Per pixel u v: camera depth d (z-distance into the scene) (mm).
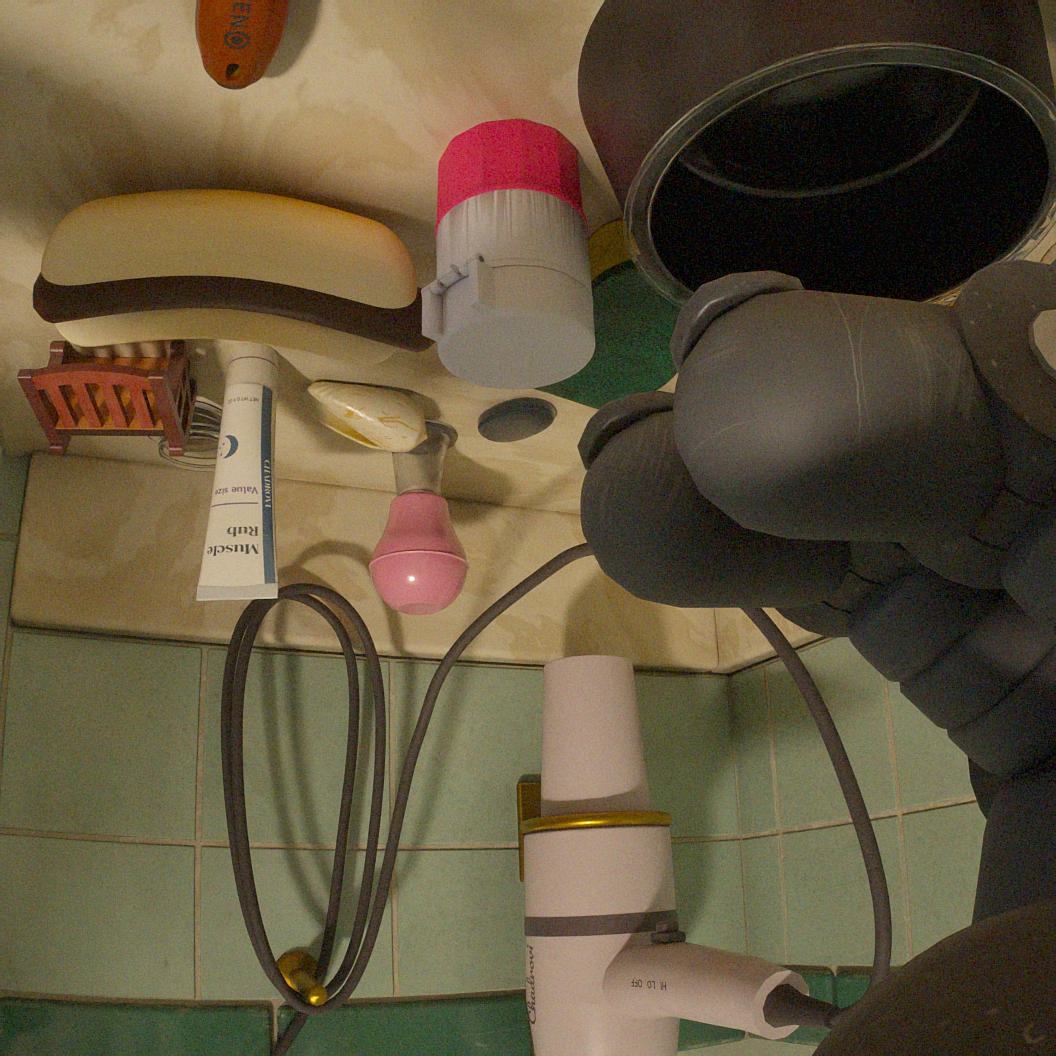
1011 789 88
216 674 546
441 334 303
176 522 553
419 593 495
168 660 538
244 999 491
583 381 439
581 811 513
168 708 529
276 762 543
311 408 486
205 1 237
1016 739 87
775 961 590
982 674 87
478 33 281
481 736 596
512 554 631
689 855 622
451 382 488
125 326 348
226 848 516
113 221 310
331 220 333
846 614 98
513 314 291
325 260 329
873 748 539
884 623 91
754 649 635
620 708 538
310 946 514
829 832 563
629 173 276
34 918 462
